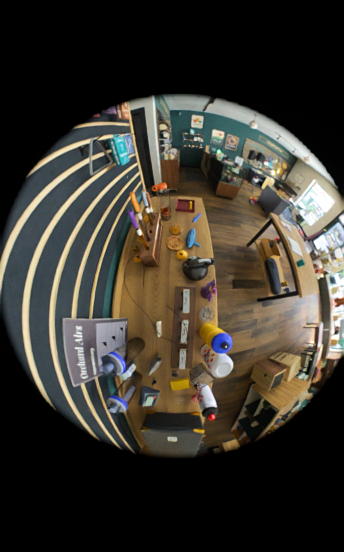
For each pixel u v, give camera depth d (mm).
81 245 214
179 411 243
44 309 88
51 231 100
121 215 414
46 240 92
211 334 287
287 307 1217
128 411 205
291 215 2242
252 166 2187
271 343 1038
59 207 100
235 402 694
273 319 1170
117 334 334
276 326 1126
